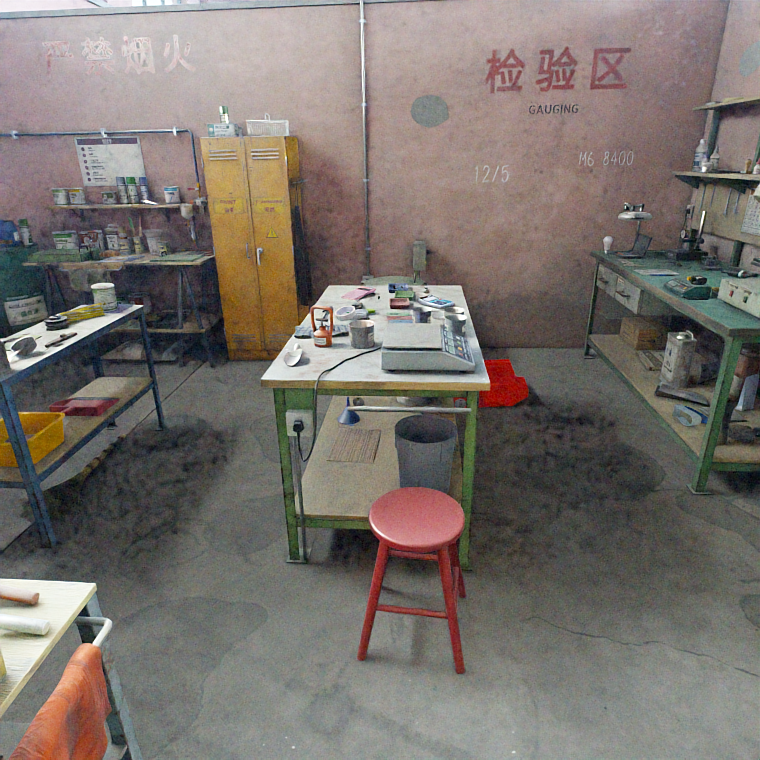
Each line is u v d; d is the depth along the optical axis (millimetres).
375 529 1554
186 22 3657
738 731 1438
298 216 3812
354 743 1427
